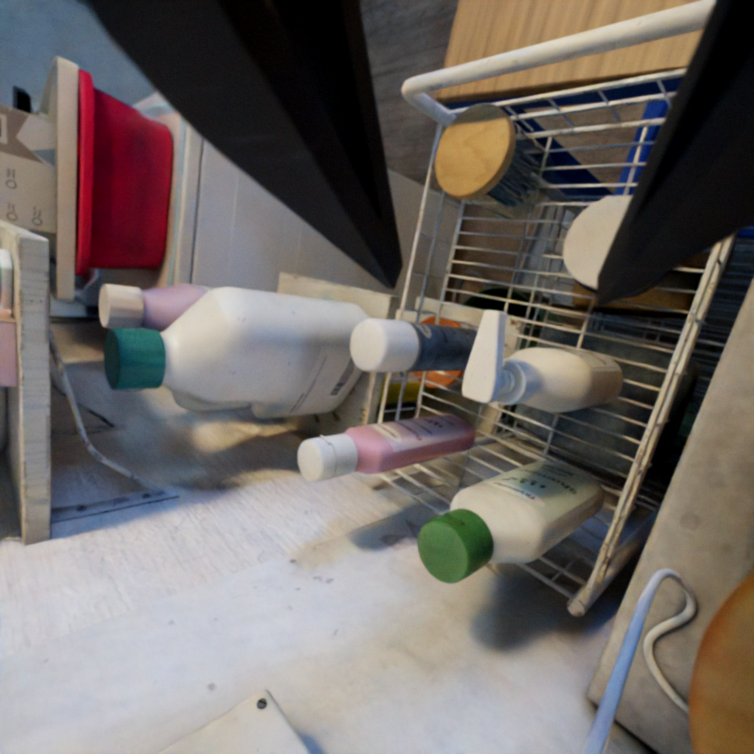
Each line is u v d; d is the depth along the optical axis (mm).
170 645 268
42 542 334
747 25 62
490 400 257
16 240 271
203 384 426
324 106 89
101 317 493
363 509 478
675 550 237
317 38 81
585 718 274
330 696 256
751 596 74
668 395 318
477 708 266
